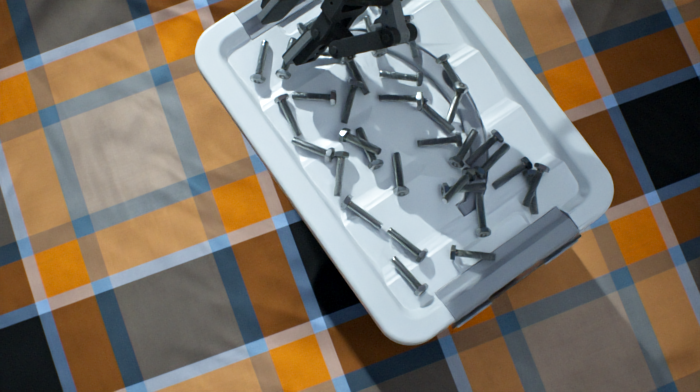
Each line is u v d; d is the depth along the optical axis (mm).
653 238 887
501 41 774
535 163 748
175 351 865
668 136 909
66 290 876
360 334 869
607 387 858
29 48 927
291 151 763
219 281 879
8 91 917
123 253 884
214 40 774
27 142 906
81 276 879
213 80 767
